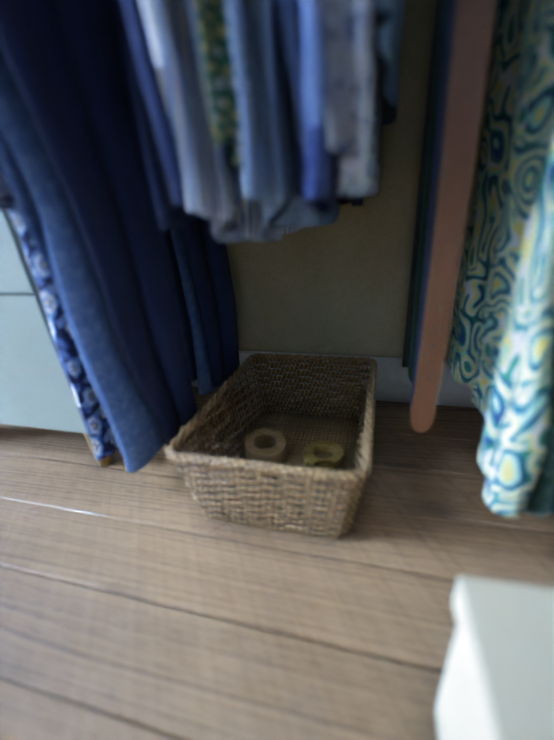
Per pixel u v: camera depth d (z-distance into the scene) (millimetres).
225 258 744
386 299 819
